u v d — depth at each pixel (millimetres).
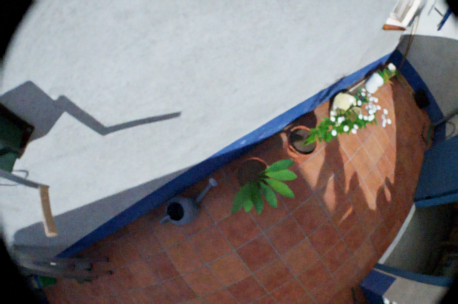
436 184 700
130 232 991
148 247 960
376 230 957
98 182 385
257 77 466
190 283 876
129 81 228
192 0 166
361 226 988
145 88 268
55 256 489
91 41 117
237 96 500
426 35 664
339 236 979
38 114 105
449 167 560
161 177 681
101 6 86
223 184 1134
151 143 432
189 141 568
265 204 1086
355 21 393
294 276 894
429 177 862
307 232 1008
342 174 1143
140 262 907
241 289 868
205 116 494
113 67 182
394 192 1058
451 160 552
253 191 791
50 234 96
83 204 399
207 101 434
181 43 232
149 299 780
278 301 816
